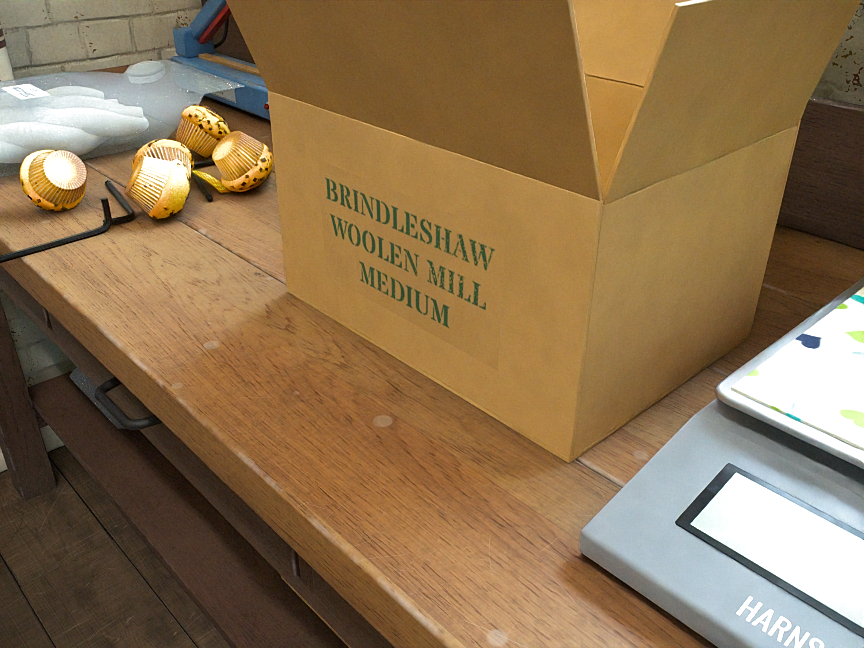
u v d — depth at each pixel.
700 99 0.479
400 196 0.609
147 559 1.650
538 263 0.525
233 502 0.759
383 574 0.481
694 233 0.570
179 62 1.460
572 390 0.541
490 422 0.612
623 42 0.725
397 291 0.655
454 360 0.629
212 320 0.749
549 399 0.562
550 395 0.560
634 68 0.717
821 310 0.613
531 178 0.505
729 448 0.505
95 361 0.958
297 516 0.535
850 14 0.560
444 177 0.565
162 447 0.886
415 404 0.633
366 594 0.495
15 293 1.159
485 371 0.605
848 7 0.550
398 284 0.650
